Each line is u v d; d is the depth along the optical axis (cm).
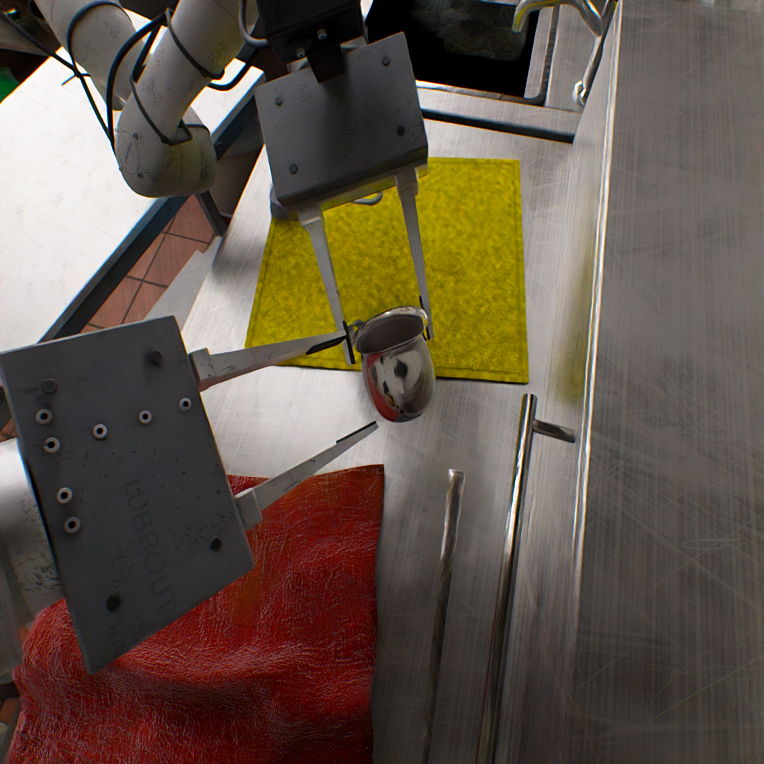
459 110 69.0
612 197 39.1
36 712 42.2
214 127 80.3
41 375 20.9
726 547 28.4
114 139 54.8
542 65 71.7
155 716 41.7
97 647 19.6
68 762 40.9
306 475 29.3
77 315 70.0
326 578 44.7
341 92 35.3
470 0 78.1
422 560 45.6
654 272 36.1
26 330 66.6
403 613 44.0
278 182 35.7
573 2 58.6
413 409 35.9
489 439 49.8
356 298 57.2
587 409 32.5
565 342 45.2
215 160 59.0
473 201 61.8
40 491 19.8
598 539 29.0
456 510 44.4
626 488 30.1
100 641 19.7
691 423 31.4
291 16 27.7
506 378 52.0
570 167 62.7
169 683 40.6
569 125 66.5
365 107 35.2
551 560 35.7
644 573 28.2
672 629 27.0
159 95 48.4
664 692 25.8
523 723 35.0
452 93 70.5
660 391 32.4
